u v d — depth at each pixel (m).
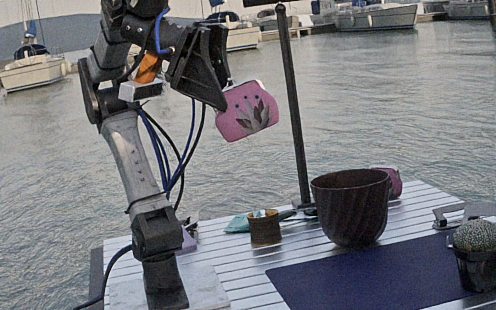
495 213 1.264
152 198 1.216
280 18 1.606
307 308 1.136
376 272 1.241
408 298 1.111
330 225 1.365
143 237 1.189
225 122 1.008
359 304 1.119
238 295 1.236
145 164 1.236
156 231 1.194
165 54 1.011
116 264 1.499
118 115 1.250
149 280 1.241
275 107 1.031
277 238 1.491
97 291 1.361
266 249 1.457
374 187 1.321
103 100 1.248
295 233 1.535
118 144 1.235
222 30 1.017
